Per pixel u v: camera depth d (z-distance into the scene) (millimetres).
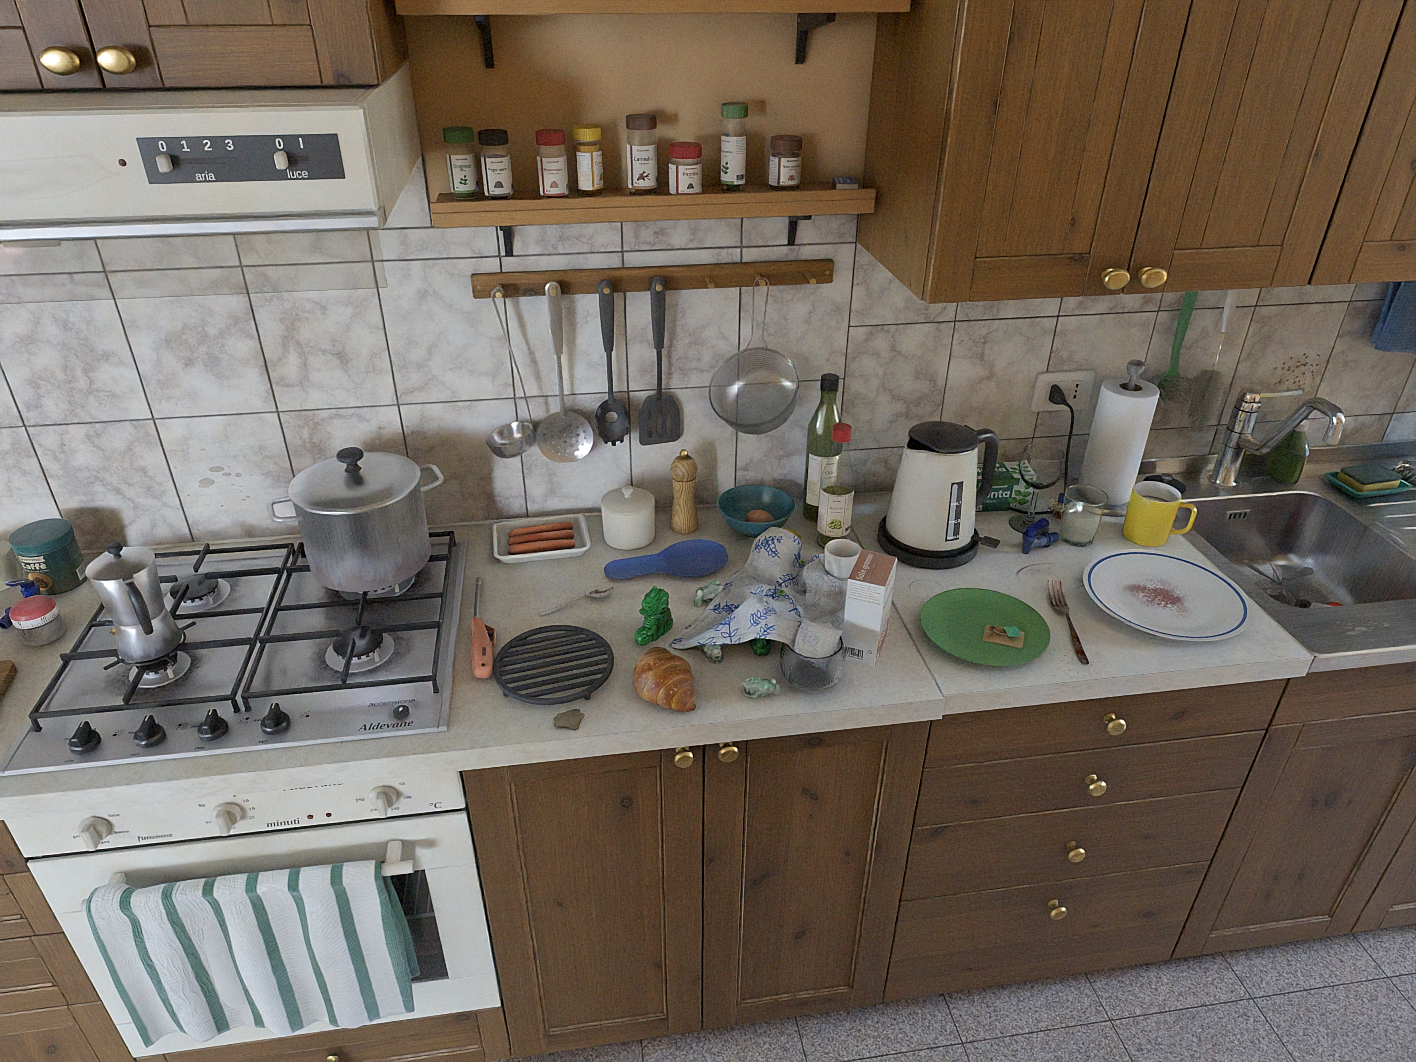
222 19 1062
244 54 1080
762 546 1656
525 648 1457
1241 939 1914
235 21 1065
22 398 1556
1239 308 1814
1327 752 1652
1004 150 1256
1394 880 1886
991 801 1574
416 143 1409
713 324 1670
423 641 1493
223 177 1015
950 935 1754
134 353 1545
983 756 1514
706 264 1606
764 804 1499
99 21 1044
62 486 1643
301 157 1016
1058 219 1316
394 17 1280
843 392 1781
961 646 1478
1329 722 1601
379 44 1141
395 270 1540
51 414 1576
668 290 1614
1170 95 1251
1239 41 1229
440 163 1476
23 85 1064
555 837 1466
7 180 987
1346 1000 1950
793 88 1497
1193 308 1766
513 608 1574
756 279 1586
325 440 1672
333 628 1520
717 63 1462
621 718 1352
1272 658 1471
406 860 1427
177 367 1567
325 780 1289
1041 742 1518
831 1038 1878
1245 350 1864
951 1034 1886
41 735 1308
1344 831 1784
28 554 1555
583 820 1456
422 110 1434
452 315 1592
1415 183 1370
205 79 1087
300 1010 1469
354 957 1421
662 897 1572
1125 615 1534
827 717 1371
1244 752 1608
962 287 1345
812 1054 1851
